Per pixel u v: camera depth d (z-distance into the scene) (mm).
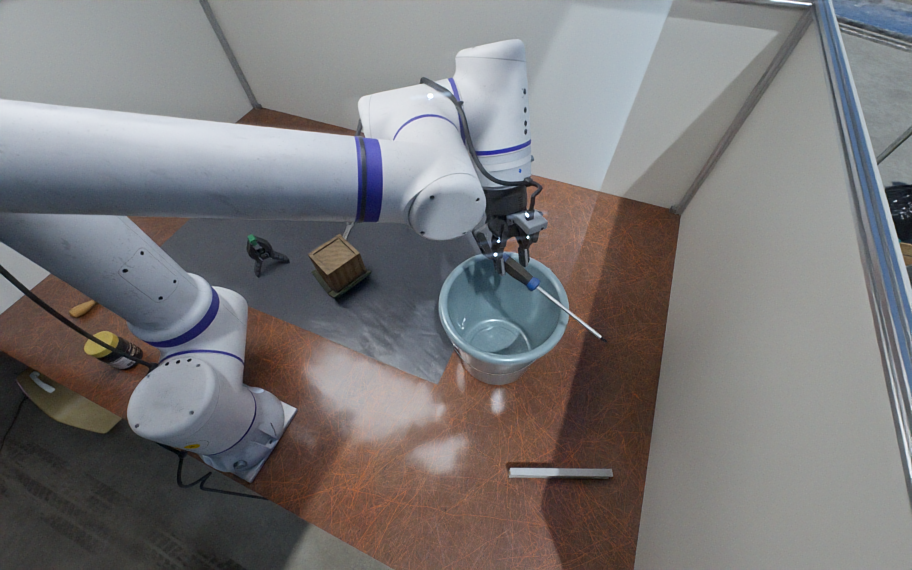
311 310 1136
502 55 493
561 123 1235
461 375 1011
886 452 353
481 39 1126
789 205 656
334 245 1089
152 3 1268
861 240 442
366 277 1198
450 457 900
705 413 700
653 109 1090
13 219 467
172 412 681
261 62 1539
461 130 531
